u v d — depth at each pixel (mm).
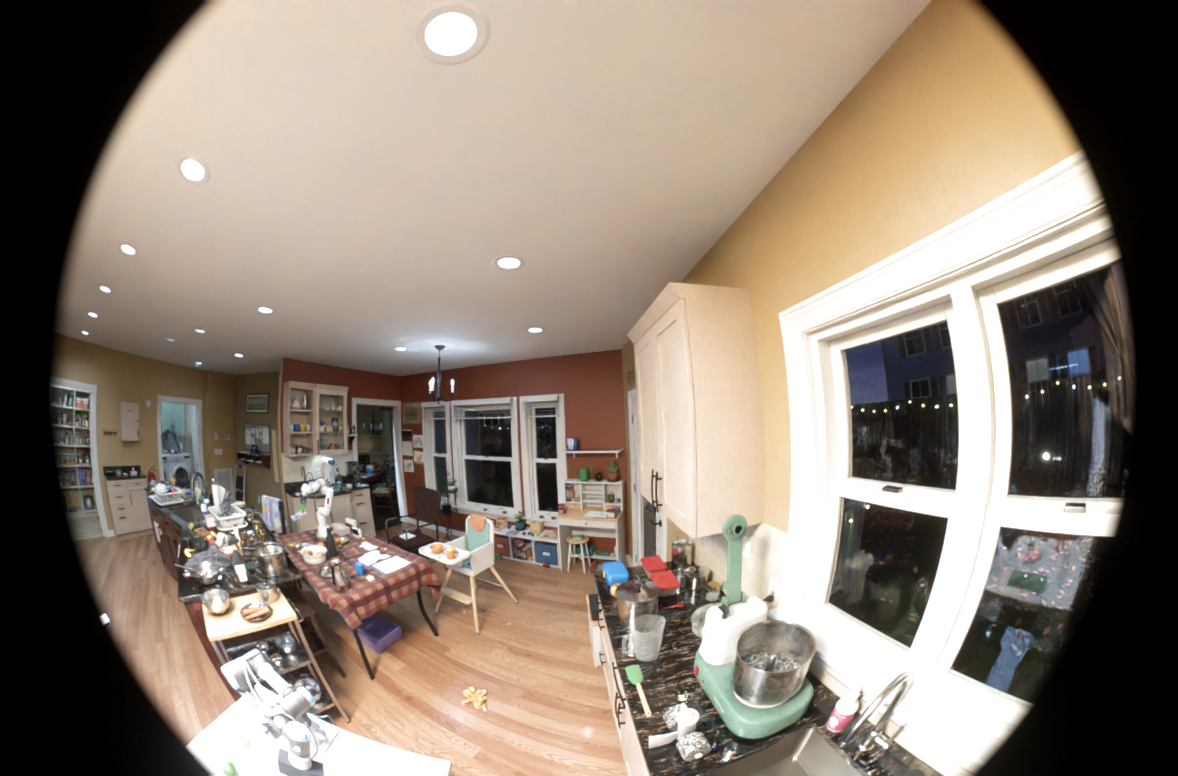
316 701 592
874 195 468
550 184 968
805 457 836
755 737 376
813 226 728
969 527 256
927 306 429
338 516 2931
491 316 2371
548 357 4114
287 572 1014
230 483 2885
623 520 3512
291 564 1115
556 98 594
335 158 586
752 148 735
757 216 1008
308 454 2869
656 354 1432
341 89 362
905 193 372
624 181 967
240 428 3218
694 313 1112
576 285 1901
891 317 542
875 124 366
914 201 355
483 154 775
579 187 996
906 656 288
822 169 617
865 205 509
